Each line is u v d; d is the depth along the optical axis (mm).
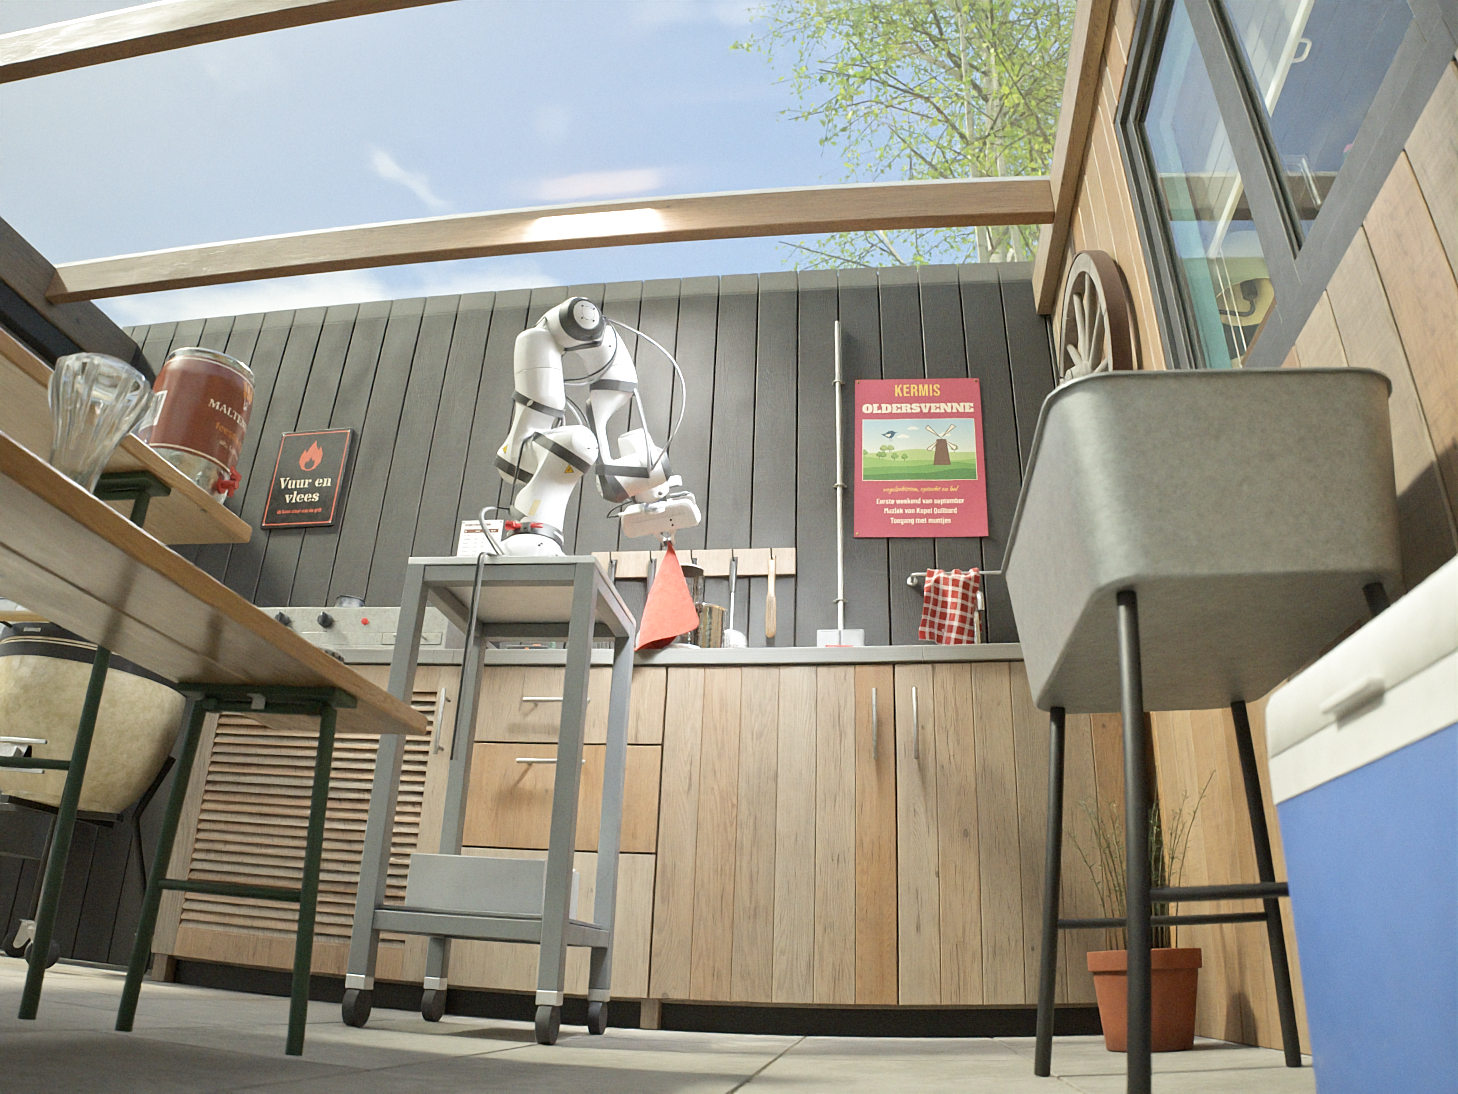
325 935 2326
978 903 2166
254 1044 1195
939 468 3292
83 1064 848
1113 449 1006
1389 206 1099
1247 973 1605
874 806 2290
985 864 2200
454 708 2526
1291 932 1426
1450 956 476
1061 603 1151
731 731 2410
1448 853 483
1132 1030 786
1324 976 619
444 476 3535
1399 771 536
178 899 2394
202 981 2357
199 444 1492
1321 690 643
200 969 2371
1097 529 1002
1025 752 2295
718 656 2487
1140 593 997
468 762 2198
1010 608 3062
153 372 3958
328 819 2453
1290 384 998
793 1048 1750
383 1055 1231
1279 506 960
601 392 2418
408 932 1855
